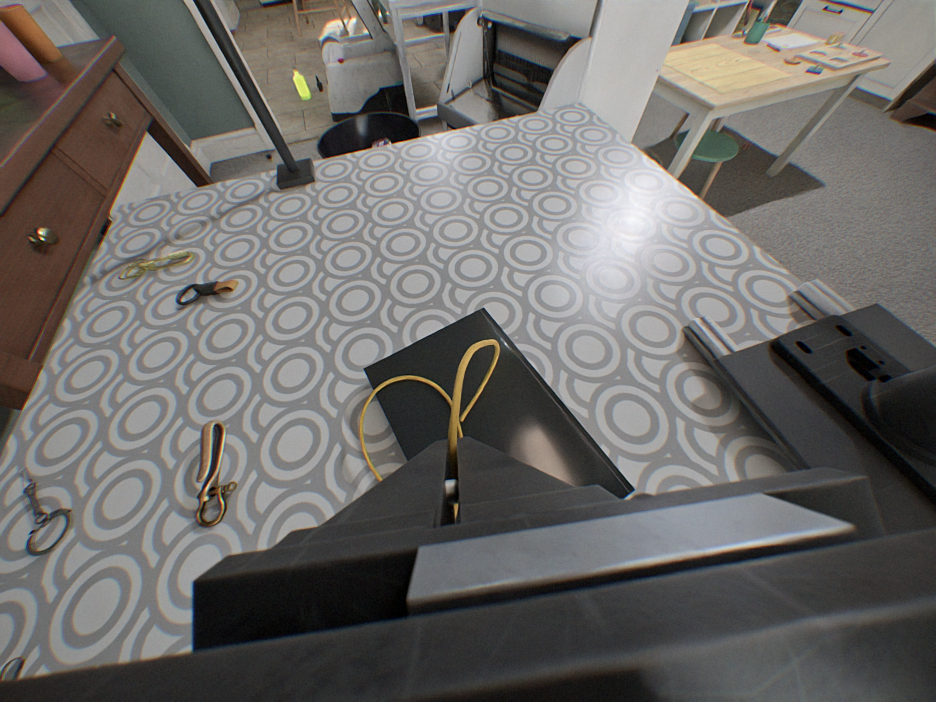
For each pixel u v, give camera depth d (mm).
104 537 242
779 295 326
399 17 1525
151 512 250
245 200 477
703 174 1760
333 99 2132
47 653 207
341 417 283
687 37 2350
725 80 1239
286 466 263
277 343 331
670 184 436
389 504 62
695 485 238
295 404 293
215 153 2124
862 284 1297
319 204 460
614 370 292
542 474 68
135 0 1515
